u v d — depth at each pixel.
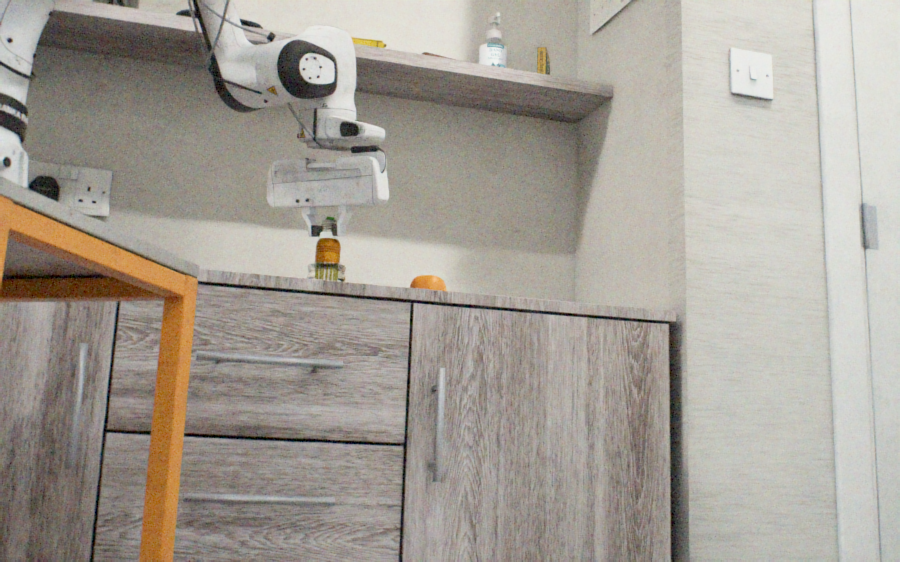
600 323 1.829
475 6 2.384
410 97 2.265
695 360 1.866
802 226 2.010
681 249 1.922
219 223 2.078
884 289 2.046
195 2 1.708
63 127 2.015
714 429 1.848
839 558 1.870
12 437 1.472
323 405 1.634
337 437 1.631
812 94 2.089
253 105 1.757
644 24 2.159
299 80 1.693
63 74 2.037
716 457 1.837
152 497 1.223
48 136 2.001
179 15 2.016
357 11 2.282
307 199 1.787
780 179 2.016
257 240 2.097
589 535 1.736
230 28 1.744
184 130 2.095
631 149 2.147
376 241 2.181
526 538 1.698
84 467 1.496
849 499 1.893
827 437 1.924
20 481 1.463
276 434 1.600
